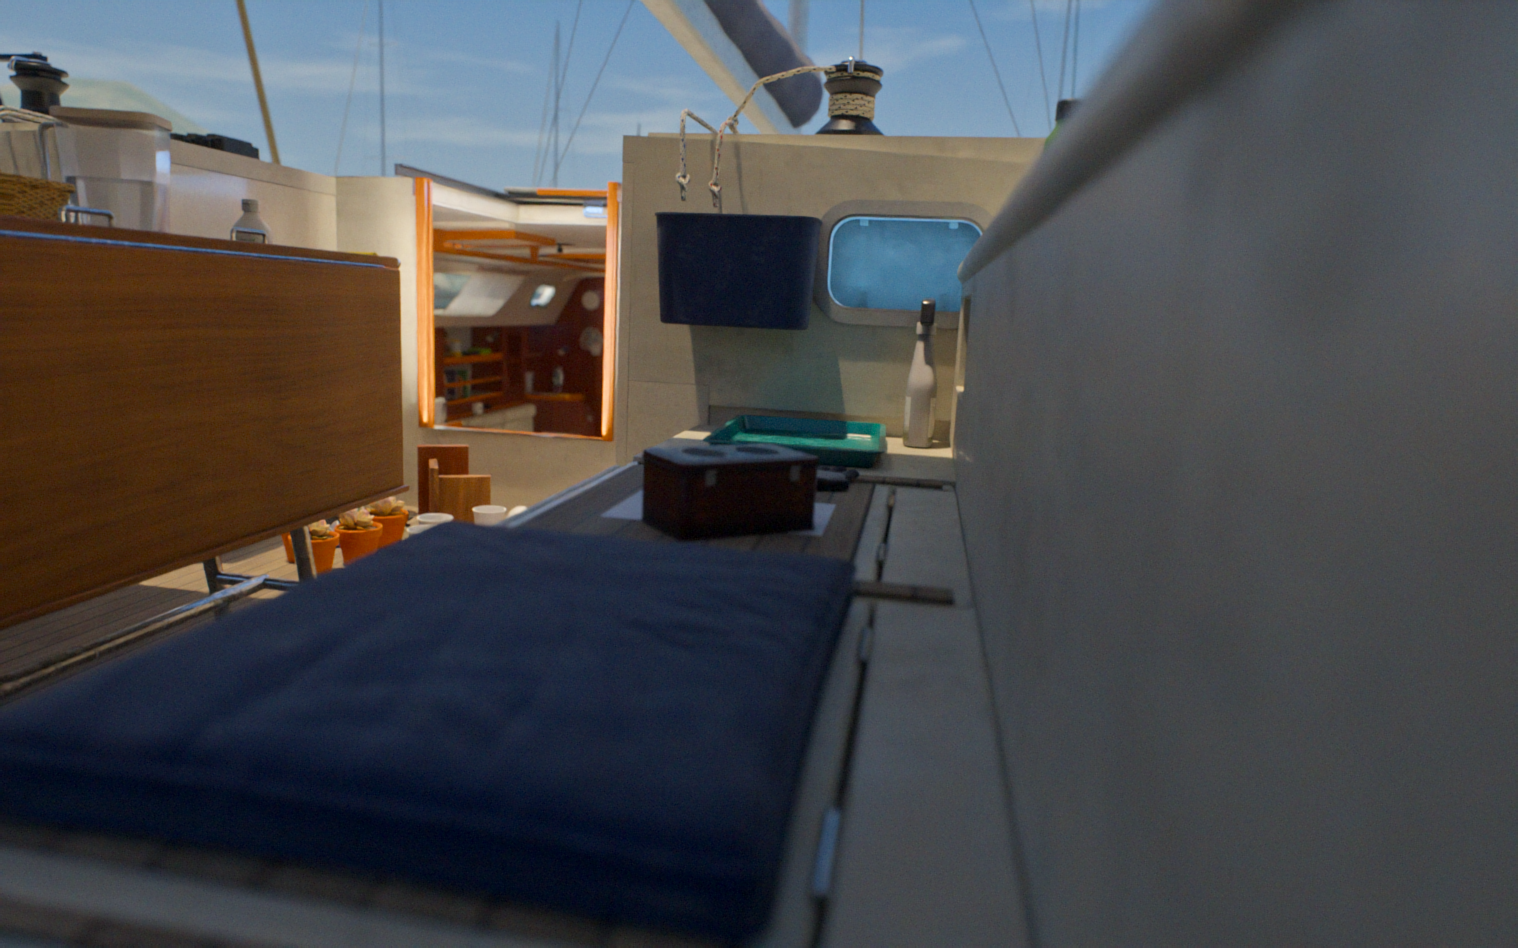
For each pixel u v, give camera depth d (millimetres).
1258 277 194
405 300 2939
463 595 626
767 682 525
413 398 2987
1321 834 147
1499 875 104
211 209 2427
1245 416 195
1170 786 227
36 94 2376
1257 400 189
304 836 408
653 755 432
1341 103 161
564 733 443
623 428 2019
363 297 1737
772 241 1758
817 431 1894
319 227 2860
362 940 377
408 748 425
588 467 2913
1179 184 263
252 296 1450
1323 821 146
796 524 1070
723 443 1537
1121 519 302
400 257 2920
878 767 544
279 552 2454
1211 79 232
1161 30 247
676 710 478
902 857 455
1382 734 131
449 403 7019
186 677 487
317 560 2243
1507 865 102
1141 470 281
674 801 397
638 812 389
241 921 385
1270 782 168
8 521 1085
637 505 1171
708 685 509
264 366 1489
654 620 601
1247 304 200
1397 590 130
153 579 2185
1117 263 341
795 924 400
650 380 1991
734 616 621
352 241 2941
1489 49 118
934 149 1831
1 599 1084
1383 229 142
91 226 1190
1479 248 117
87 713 449
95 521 1201
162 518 1309
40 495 1123
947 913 414
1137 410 292
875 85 2001
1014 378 679
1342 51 162
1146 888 240
